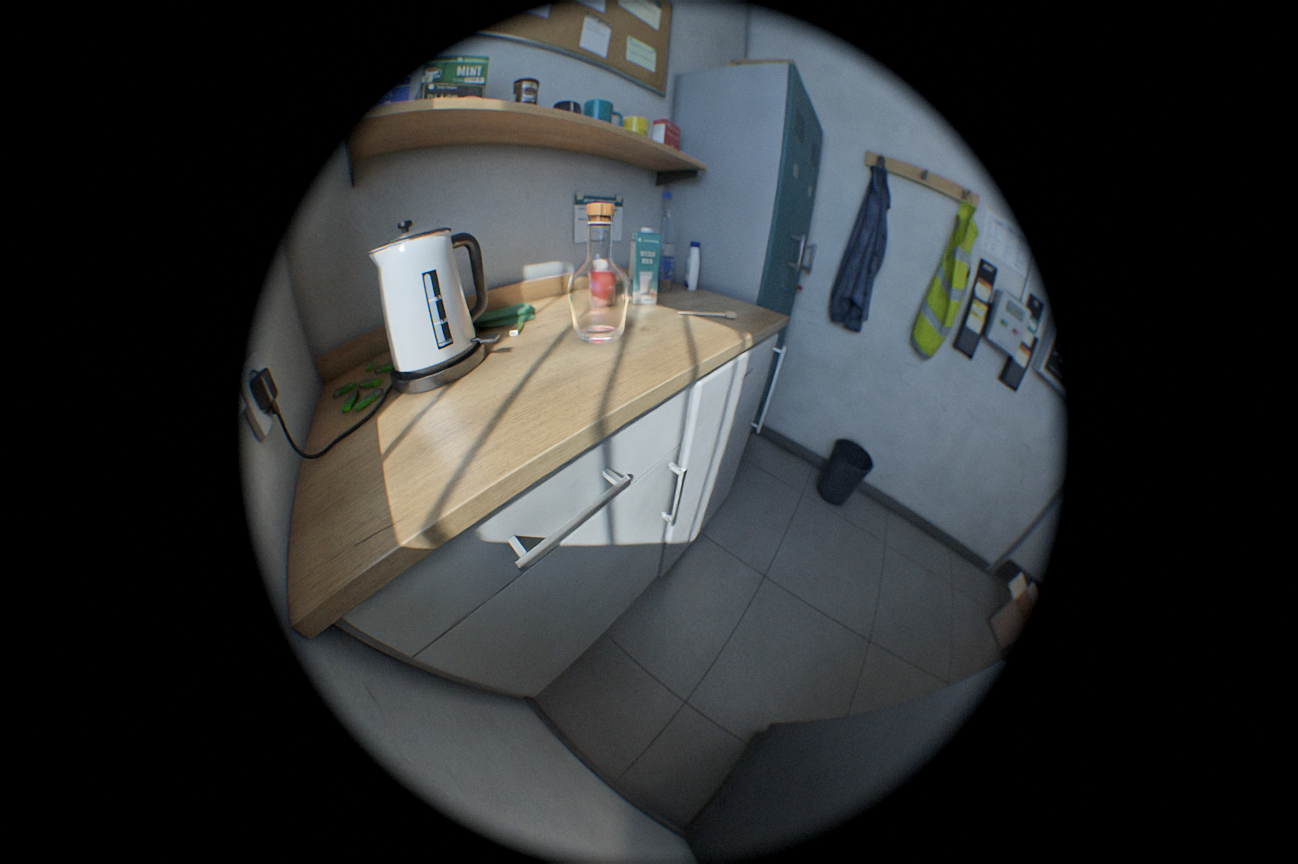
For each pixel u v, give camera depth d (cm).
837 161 80.4
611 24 31.1
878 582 99.4
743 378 72.3
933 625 75.1
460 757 15.7
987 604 71.1
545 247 68.8
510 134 37.4
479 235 52.5
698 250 88.4
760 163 64.8
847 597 95.8
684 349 48.8
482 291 42.4
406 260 23.9
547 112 31.8
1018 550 66.6
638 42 40.3
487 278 60.2
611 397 34.5
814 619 89.9
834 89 56.7
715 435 73.0
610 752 53.8
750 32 54.3
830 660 75.5
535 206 59.5
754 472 155.7
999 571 78.6
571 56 35.0
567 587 45.7
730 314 68.3
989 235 45.1
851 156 74.5
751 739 56.6
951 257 62.1
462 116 23.5
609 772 48.4
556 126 37.8
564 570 42.4
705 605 96.7
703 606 96.4
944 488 105.1
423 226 40.3
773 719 61.6
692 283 93.4
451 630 25.6
